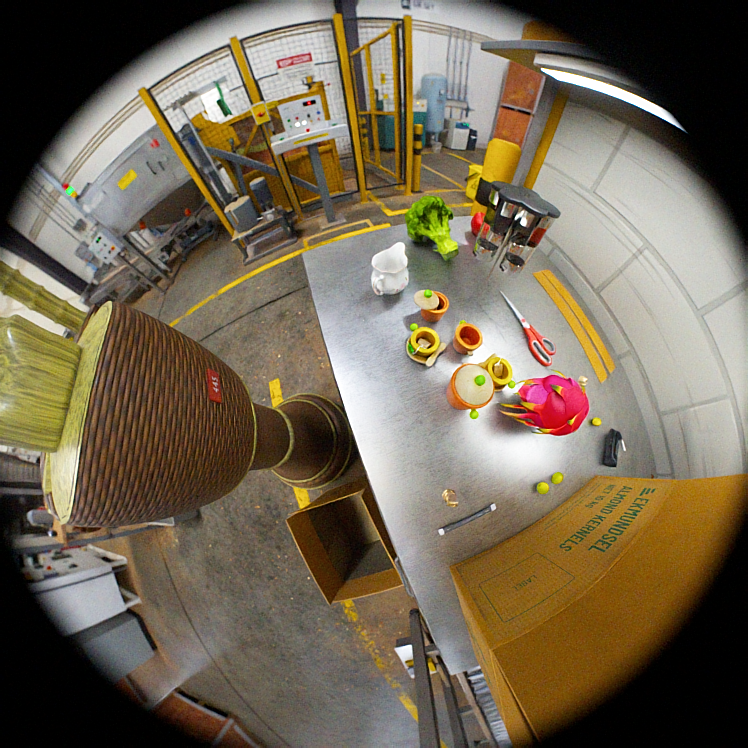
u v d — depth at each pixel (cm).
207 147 79.2
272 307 148.3
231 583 83.5
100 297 151.9
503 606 12.3
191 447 20.3
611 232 21.8
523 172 32.3
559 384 22.4
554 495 26.2
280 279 158.4
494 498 28.2
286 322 141.4
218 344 144.1
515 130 201.5
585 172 18.3
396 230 50.6
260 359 134.0
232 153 98.5
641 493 12.3
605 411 29.0
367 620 73.5
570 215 30.2
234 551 92.4
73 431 7.1
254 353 136.2
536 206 19.2
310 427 84.1
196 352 26.5
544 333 36.5
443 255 41.9
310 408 95.4
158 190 90.4
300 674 53.0
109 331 11.4
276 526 98.1
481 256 36.6
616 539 10.2
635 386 28.9
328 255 49.2
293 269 160.6
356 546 91.2
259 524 98.7
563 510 23.2
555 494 26.2
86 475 6.9
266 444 51.0
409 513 29.2
